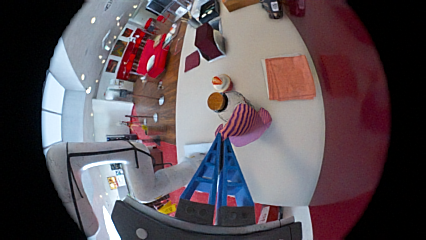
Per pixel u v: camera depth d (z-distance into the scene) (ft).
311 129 0.650
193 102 1.475
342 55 0.178
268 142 0.883
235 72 1.109
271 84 0.850
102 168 10.022
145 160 0.619
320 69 0.505
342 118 0.307
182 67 1.720
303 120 0.701
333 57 0.273
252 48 0.984
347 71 0.185
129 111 15.585
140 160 0.577
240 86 1.072
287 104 0.794
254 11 0.917
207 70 1.355
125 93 5.274
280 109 0.832
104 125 11.975
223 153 0.270
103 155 0.305
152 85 9.980
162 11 6.165
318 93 0.607
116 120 14.160
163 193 0.645
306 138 0.673
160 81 8.540
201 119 1.369
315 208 0.357
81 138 4.442
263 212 1.655
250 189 0.932
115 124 13.167
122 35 12.297
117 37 11.153
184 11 6.947
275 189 0.778
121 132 15.353
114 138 12.130
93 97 8.503
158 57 7.053
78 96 4.041
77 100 3.960
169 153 7.074
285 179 0.740
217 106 0.564
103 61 8.869
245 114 0.413
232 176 0.240
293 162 0.722
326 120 0.537
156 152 7.171
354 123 0.186
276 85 0.818
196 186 0.198
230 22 1.158
